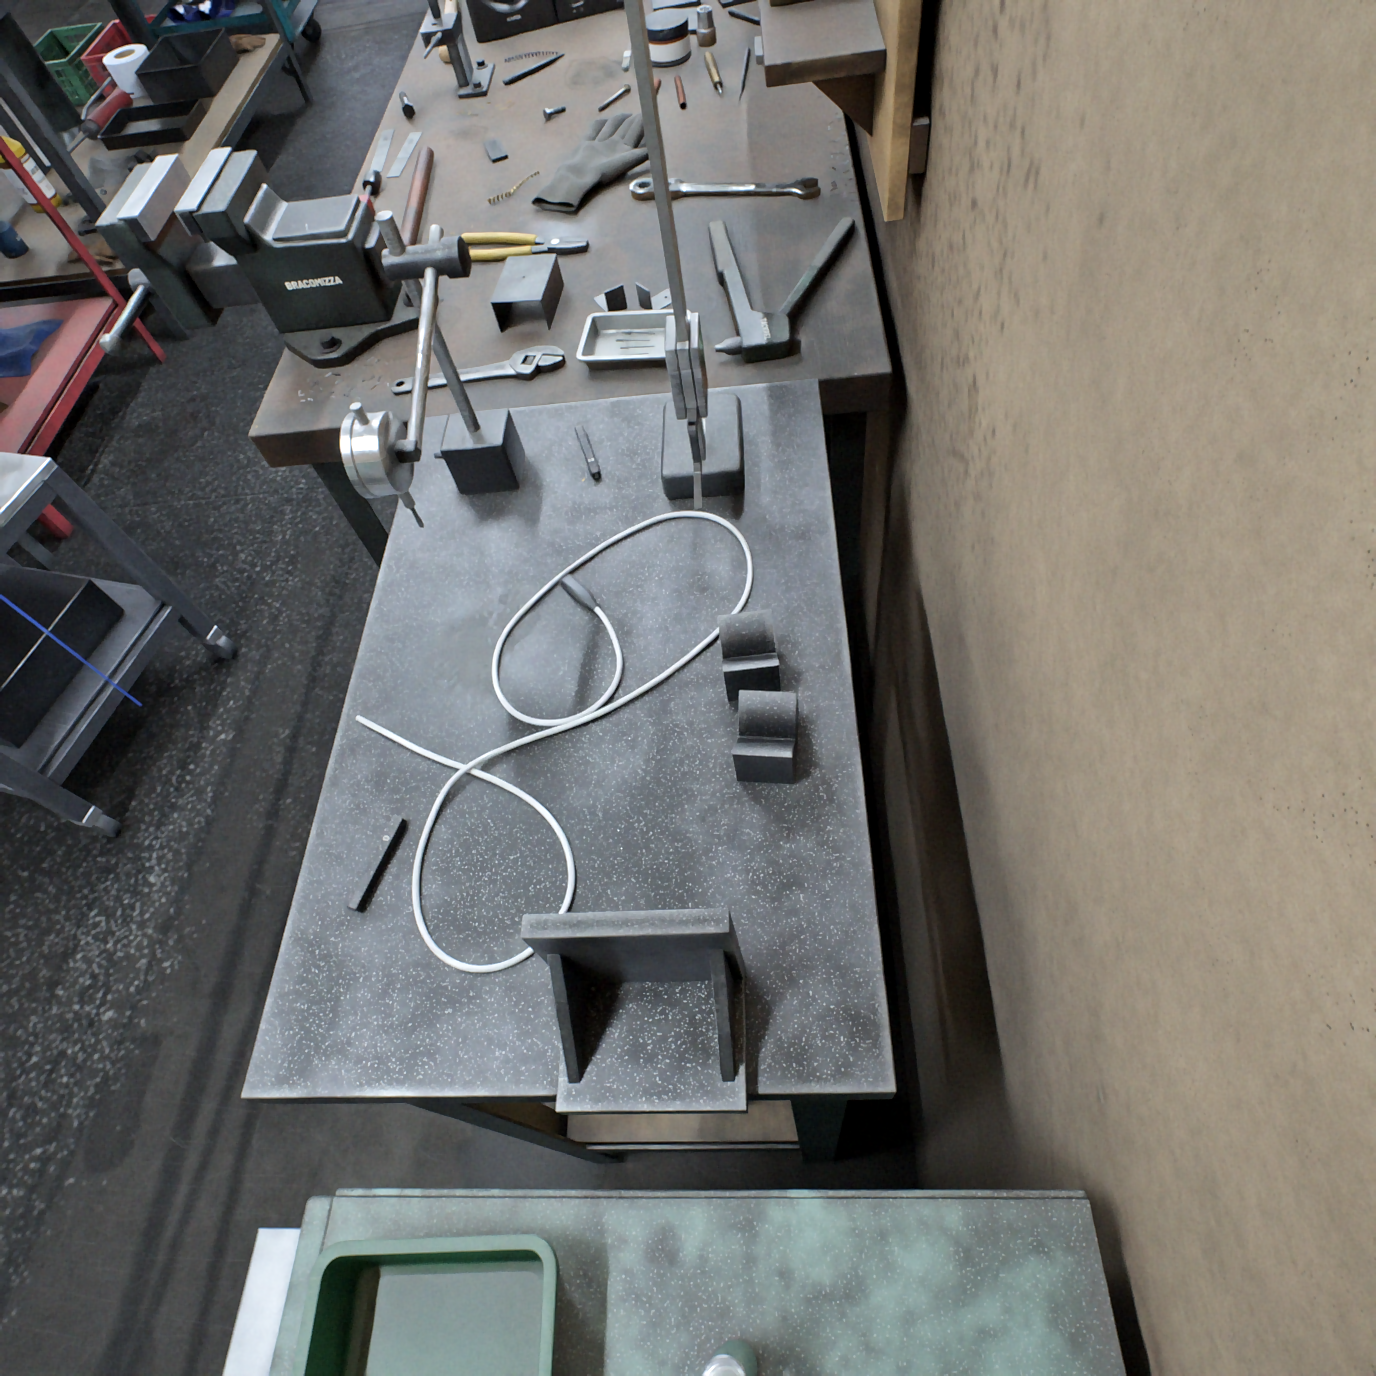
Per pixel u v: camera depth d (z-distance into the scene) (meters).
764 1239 0.411
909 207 0.830
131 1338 1.242
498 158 1.215
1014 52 0.476
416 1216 0.435
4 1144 1.411
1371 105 0.206
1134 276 0.340
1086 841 0.438
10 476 1.438
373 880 0.588
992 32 0.516
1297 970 0.257
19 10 4.548
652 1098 0.485
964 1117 0.830
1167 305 0.314
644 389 0.905
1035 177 0.453
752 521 0.730
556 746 0.634
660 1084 0.489
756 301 0.964
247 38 3.248
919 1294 0.392
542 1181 1.284
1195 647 0.309
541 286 0.962
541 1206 0.430
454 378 0.705
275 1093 0.525
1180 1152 0.347
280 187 3.127
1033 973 0.553
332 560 2.049
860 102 0.790
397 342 1.008
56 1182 1.369
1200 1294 0.337
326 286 0.964
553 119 1.269
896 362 0.978
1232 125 0.265
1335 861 0.236
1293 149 0.236
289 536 2.113
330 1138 1.353
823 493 0.738
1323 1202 0.252
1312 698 0.242
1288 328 0.243
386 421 0.556
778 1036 0.507
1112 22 0.347
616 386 0.913
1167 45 0.303
